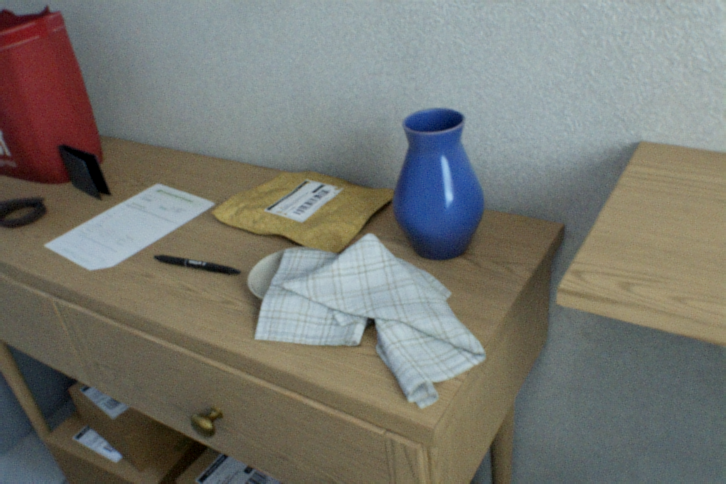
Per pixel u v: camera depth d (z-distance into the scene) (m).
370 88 0.911
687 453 0.943
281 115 1.029
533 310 0.852
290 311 0.721
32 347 1.030
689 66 0.677
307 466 0.738
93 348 0.895
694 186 0.649
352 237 0.858
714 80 0.670
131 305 0.801
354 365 0.666
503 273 0.765
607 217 0.621
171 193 1.045
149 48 1.114
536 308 0.863
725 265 0.539
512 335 0.792
